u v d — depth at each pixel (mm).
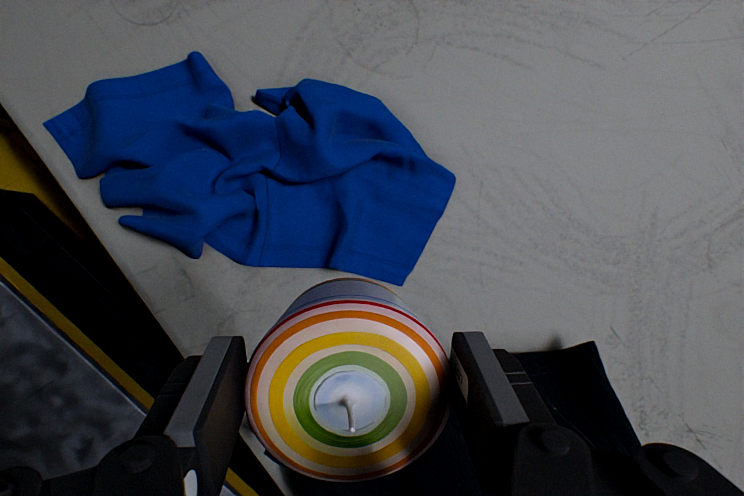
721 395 546
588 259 518
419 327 115
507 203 504
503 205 503
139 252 465
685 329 536
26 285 605
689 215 528
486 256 504
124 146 414
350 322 110
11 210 898
